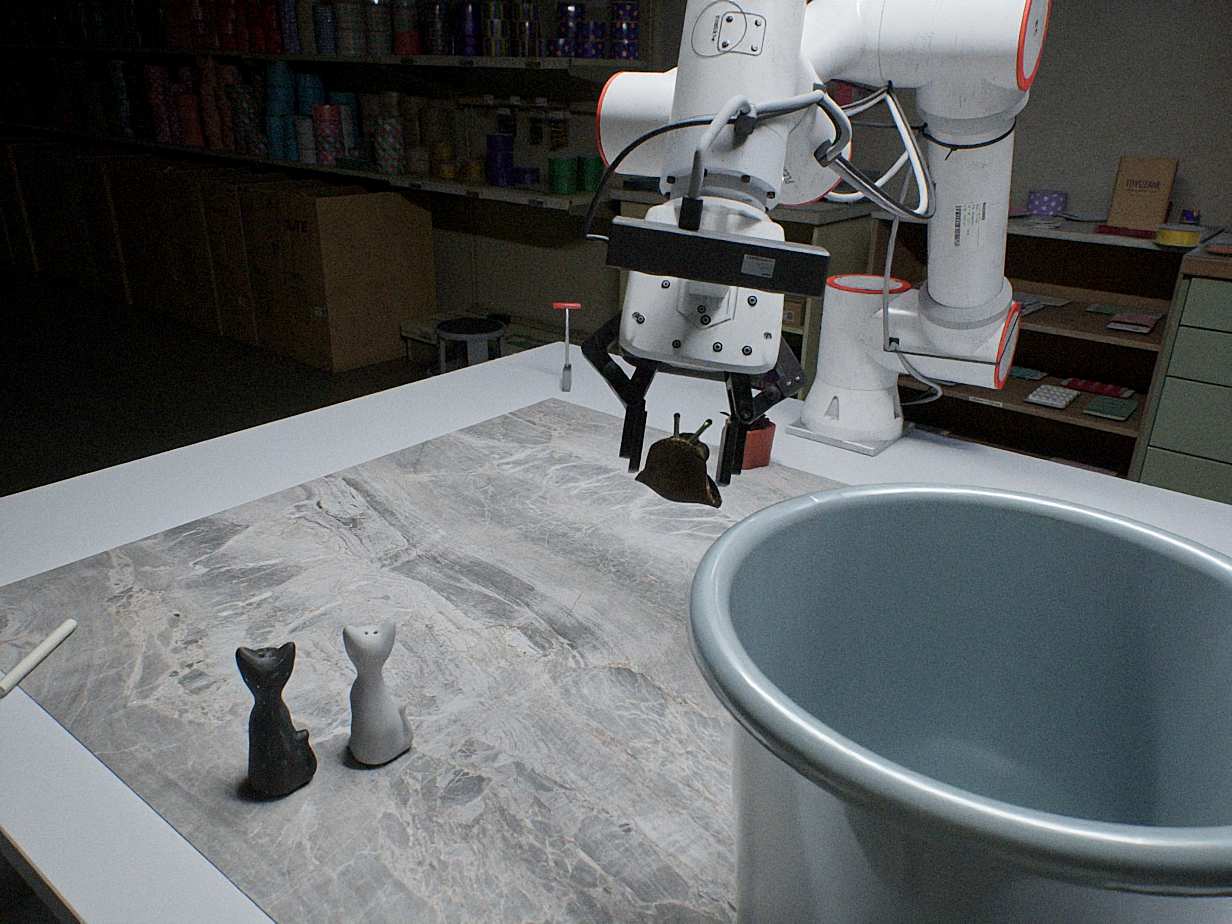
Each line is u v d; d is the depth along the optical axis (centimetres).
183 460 123.8
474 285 462.6
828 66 92.5
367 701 69.3
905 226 310.0
